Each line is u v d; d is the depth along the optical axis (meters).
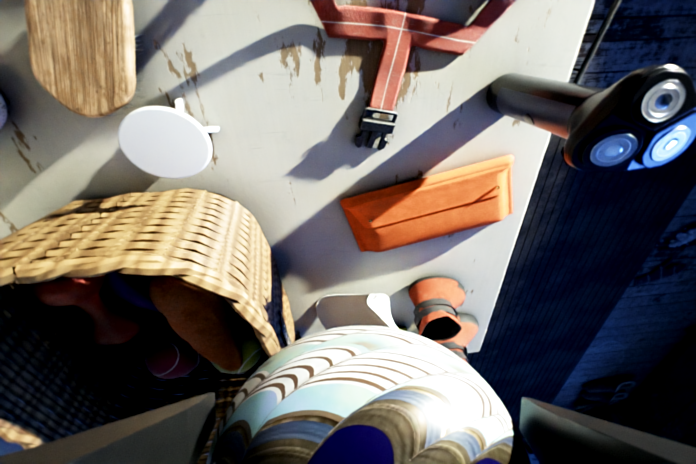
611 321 1.714
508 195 0.403
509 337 1.696
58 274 0.205
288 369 0.081
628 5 0.853
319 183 0.370
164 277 0.339
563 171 1.129
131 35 0.249
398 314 0.521
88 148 0.320
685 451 0.055
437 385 0.074
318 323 0.513
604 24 0.354
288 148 0.342
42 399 0.340
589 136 0.203
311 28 0.282
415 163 0.368
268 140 0.335
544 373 1.960
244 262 0.287
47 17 0.234
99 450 0.053
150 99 0.301
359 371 0.075
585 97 0.224
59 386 0.363
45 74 0.254
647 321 1.750
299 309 0.490
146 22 0.267
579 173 1.141
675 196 1.252
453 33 0.291
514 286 1.462
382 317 0.402
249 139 0.332
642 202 1.250
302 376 0.077
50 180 0.335
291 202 0.380
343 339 0.088
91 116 0.276
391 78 0.310
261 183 0.362
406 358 0.080
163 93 0.299
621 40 0.908
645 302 1.645
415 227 0.400
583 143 0.206
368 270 0.458
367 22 0.280
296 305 0.484
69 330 0.383
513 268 1.392
